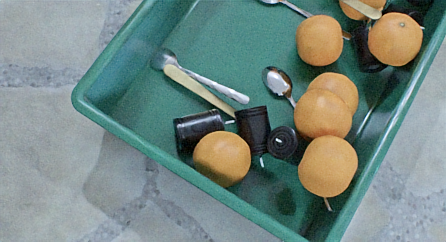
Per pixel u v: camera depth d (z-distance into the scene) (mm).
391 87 622
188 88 617
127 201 587
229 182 555
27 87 622
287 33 663
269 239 583
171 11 620
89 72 538
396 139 632
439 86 659
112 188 590
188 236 579
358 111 637
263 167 606
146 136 607
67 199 583
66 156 598
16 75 626
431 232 598
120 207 584
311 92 548
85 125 612
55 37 645
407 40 574
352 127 630
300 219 590
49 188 585
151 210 585
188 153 604
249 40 656
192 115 588
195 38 651
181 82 618
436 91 656
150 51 625
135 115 614
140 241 573
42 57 636
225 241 580
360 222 596
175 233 579
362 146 585
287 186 601
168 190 594
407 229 597
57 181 588
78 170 594
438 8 634
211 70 639
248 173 602
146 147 517
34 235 567
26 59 633
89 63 638
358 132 628
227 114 623
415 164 623
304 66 651
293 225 587
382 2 624
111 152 603
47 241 566
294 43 660
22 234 566
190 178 512
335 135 538
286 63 650
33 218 573
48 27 649
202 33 654
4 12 652
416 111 645
